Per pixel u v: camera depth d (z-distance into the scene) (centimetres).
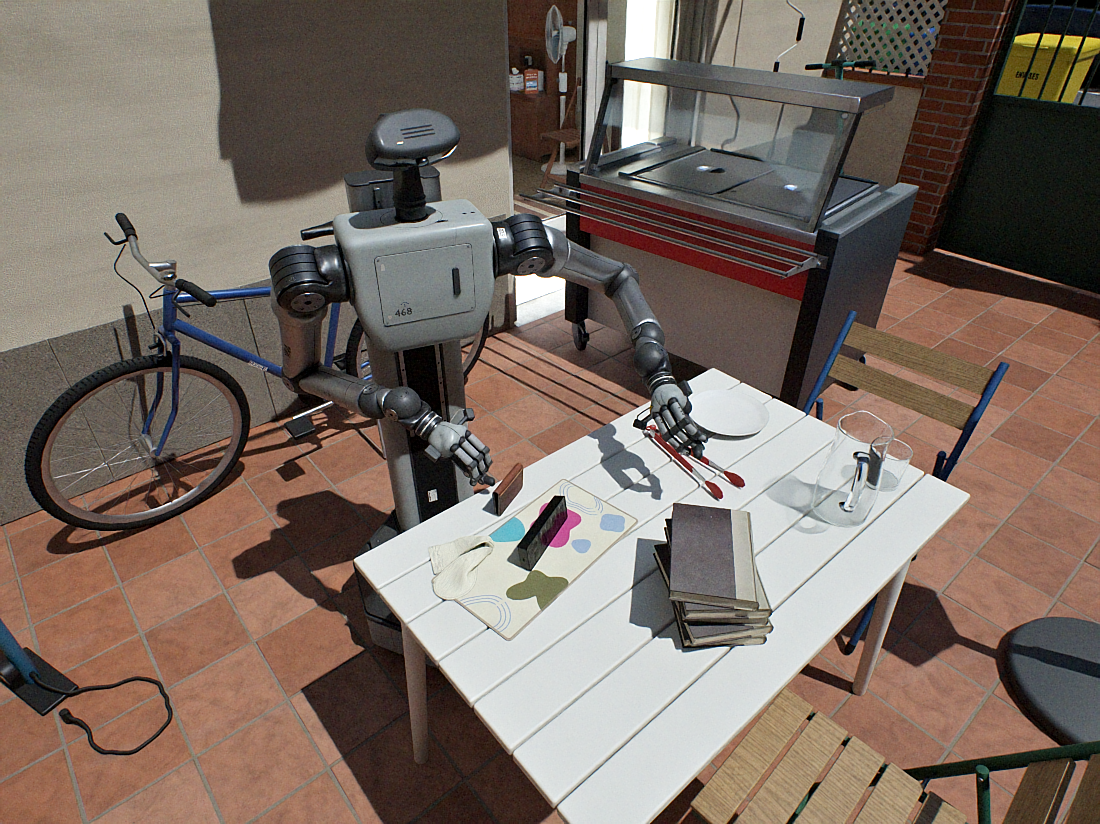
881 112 432.9
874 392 195.8
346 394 148.4
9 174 201.3
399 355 167.3
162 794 165.8
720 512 123.9
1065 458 271.1
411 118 124.6
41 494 204.5
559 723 103.9
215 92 226.4
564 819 93.4
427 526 138.7
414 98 272.2
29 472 199.0
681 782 96.7
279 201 255.5
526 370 327.3
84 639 202.6
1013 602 212.6
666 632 117.5
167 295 200.9
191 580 221.0
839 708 183.8
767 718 133.3
